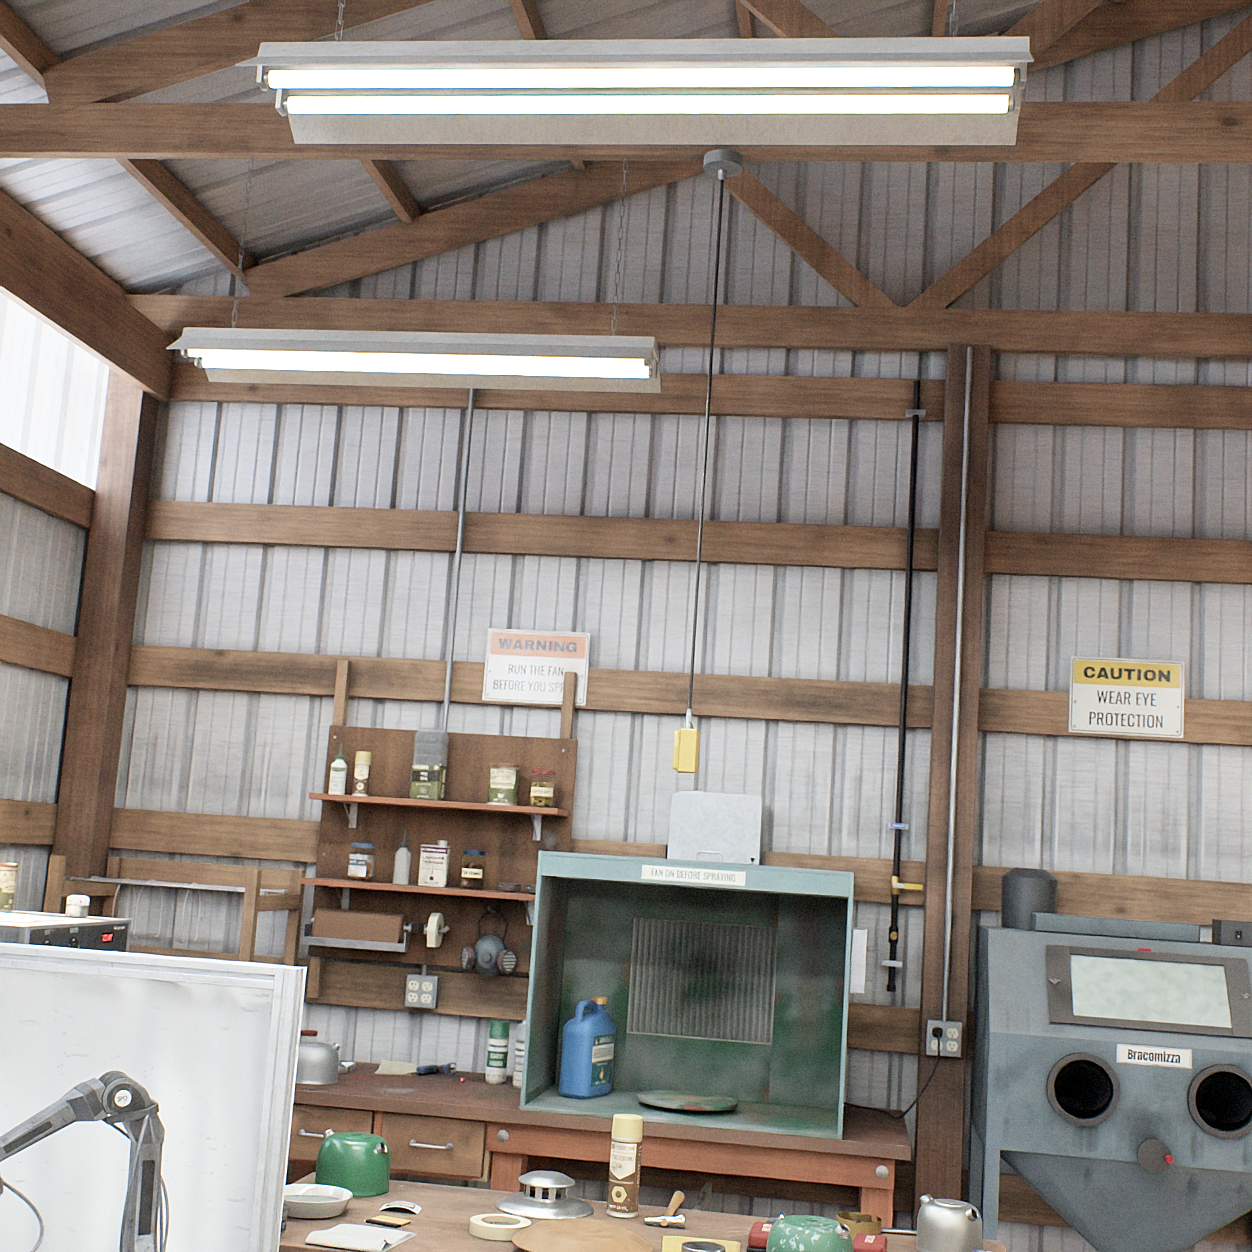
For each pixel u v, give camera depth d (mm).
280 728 5692
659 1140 4620
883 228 5662
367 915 5344
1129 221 5557
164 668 5746
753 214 5736
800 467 5574
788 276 5684
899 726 5316
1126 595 5374
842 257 5536
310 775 5671
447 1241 3047
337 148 4221
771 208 5598
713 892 5161
